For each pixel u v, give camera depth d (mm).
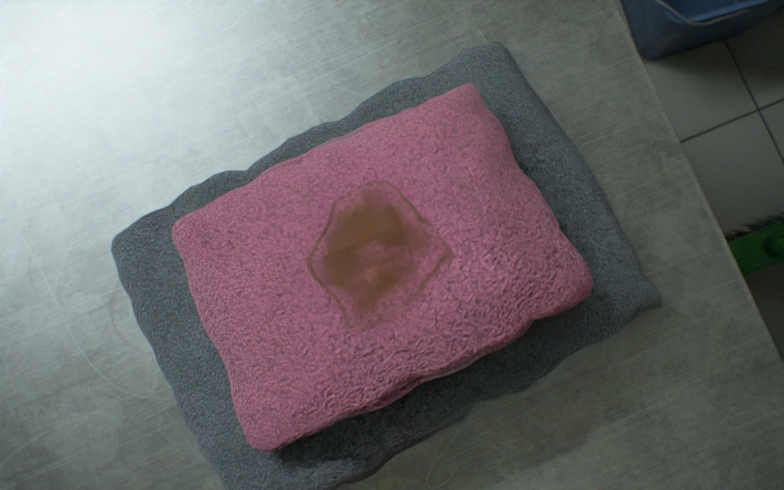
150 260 669
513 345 655
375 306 597
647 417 700
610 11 745
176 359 674
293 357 594
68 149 735
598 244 680
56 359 712
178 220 629
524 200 618
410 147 609
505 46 742
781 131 1723
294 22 747
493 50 703
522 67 740
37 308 718
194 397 670
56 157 735
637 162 728
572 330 654
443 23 746
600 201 698
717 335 708
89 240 725
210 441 665
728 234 1681
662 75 1741
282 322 596
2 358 713
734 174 1712
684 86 1737
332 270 594
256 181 620
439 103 622
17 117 740
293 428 604
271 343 599
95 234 726
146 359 711
